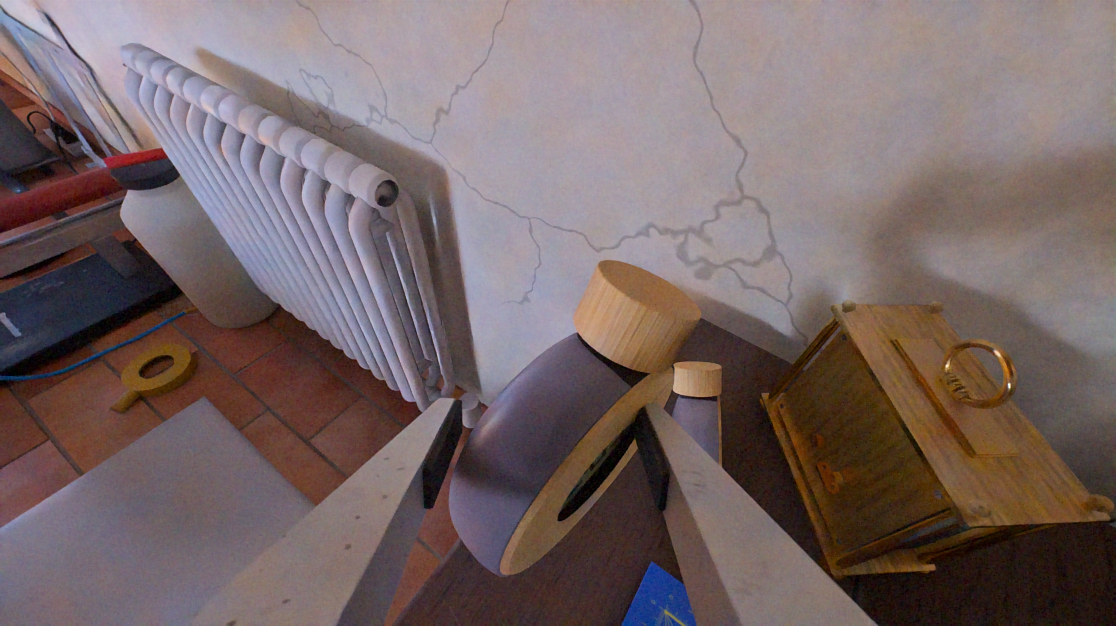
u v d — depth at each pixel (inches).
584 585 10.26
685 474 3.70
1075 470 13.72
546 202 19.74
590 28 13.83
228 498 36.20
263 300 47.26
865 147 11.63
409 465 3.62
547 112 16.71
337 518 2.98
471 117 19.15
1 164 57.22
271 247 30.85
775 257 15.03
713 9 11.68
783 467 12.69
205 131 24.72
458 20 16.45
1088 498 7.67
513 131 18.26
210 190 30.75
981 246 11.52
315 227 23.42
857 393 10.21
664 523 11.35
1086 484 13.79
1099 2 8.20
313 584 2.47
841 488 10.69
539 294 24.58
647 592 10.13
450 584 10.03
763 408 13.79
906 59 10.15
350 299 27.64
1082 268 10.65
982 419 8.62
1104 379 11.80
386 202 21.75
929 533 8.16
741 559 2.81
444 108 19.76
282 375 44.29
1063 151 9.63
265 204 25.74
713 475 3.71
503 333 29.99
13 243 40.68
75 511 34.62
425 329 32.49
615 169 16.55
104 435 38.74
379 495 3.24
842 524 10.65
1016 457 8.27
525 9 14.67
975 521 7.37
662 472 3.83
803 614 2.45
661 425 4.53
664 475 3.83
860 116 11.28
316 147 21.35
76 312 44.83
